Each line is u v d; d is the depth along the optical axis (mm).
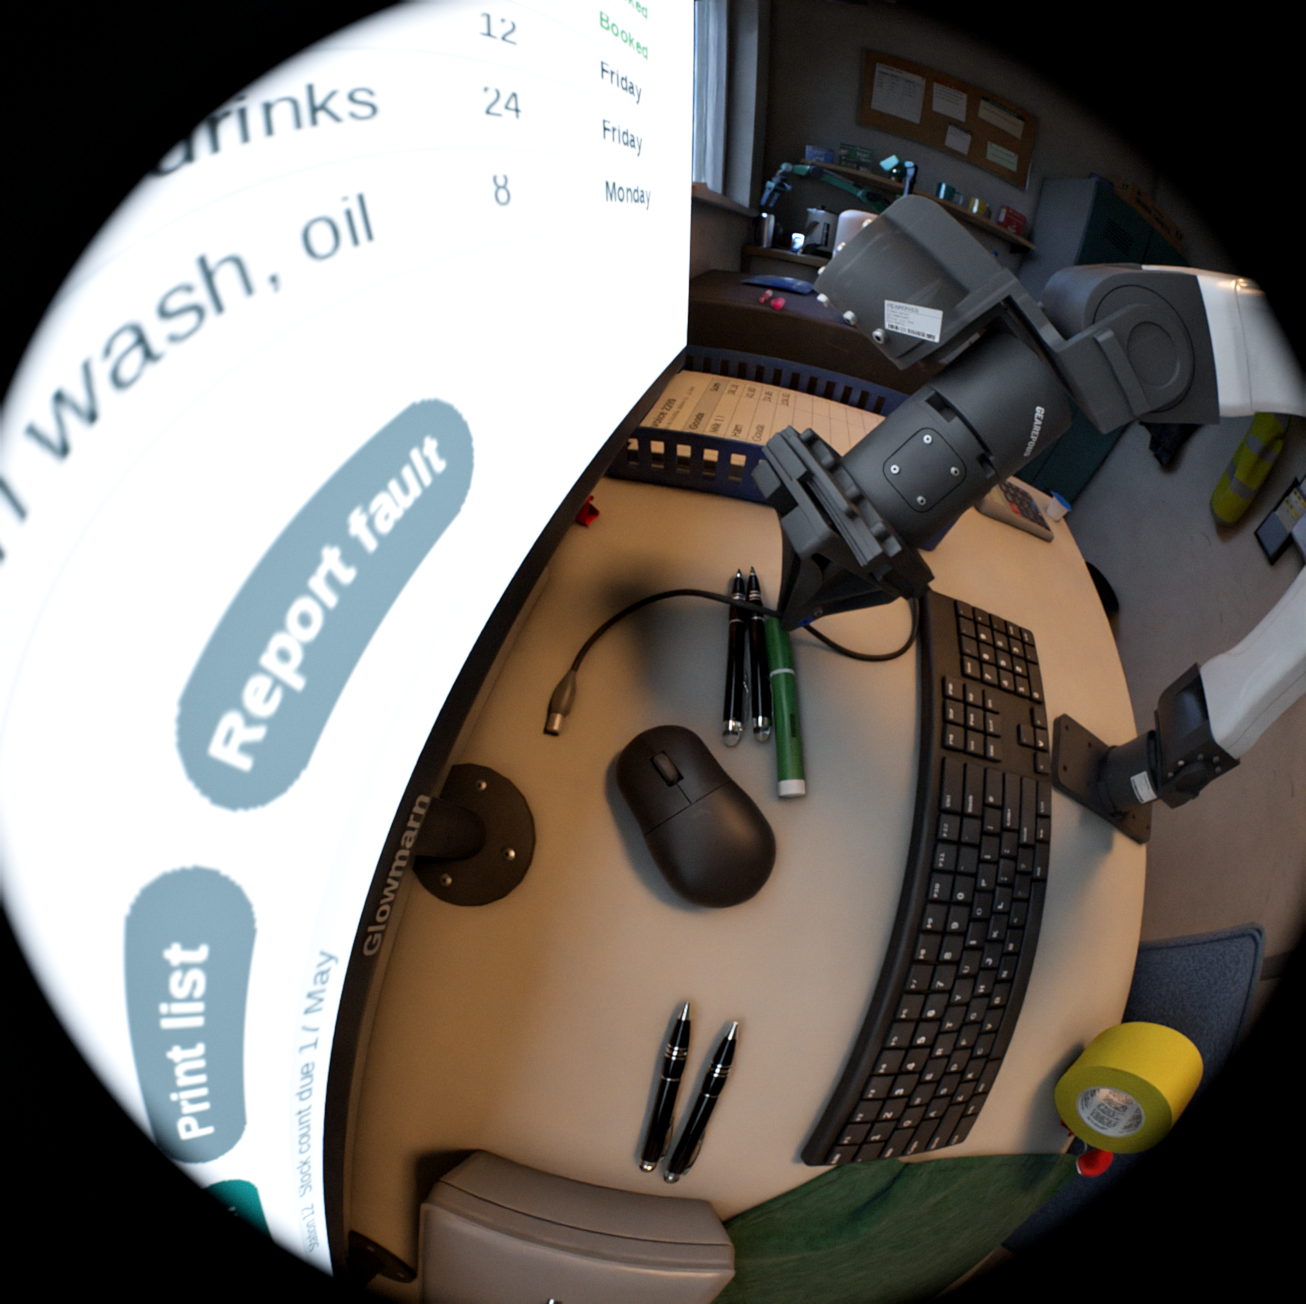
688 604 294
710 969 176
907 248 73
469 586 79
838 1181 77
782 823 218
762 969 175
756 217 857
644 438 318
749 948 182
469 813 198
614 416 127
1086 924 147
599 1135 115
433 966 168
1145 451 653
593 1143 111
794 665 269
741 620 273
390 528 53
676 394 413
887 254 77
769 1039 152
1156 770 138
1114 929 134
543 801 225
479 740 242
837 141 554
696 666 269
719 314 420
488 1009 158
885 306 95
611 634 281
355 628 51
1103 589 986
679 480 352
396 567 57
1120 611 907
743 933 187
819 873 202
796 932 185
